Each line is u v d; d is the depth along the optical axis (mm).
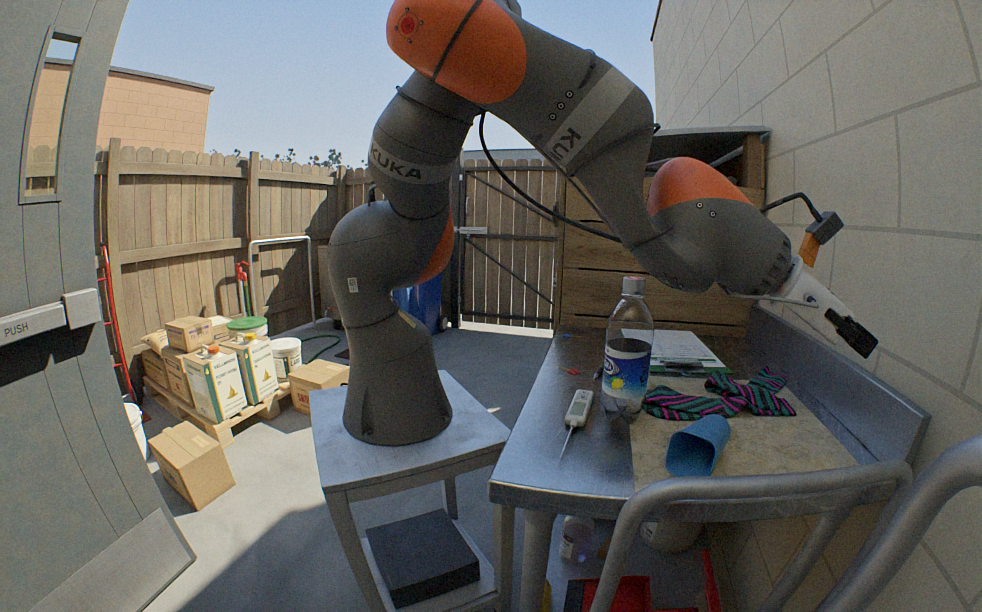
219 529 901
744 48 923
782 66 696
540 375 689
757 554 630
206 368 1361
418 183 479
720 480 282
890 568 79
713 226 362
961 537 119
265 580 764
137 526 517
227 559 781
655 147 1071
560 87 325
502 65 307
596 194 398
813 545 346
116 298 1420
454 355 3118
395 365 614
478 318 3904
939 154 245
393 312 617
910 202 327
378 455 570
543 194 3518
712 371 687
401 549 777
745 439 436
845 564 321
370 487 512
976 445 54
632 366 485
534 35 301
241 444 1483
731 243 363
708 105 1435
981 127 151
